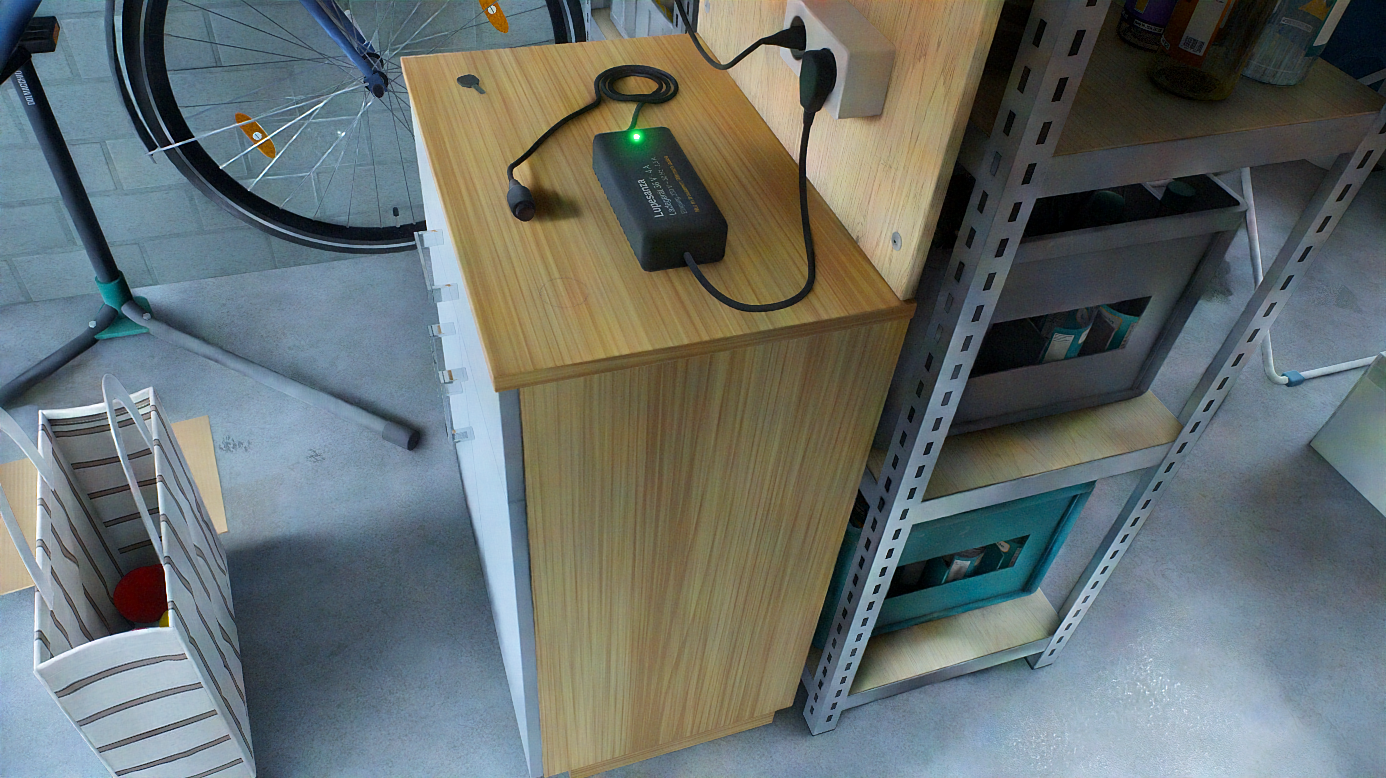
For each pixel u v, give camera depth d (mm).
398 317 2143
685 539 1084
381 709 1500
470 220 975
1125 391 1263
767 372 935
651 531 1053
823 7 904
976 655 1523
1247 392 2156
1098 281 1093
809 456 1052
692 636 1239
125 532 1562
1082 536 1835
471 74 1188
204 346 1977
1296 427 2087
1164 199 1108
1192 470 1976
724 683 1359
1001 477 1175
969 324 935
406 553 1706
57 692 1122
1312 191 2789
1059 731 1550
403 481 1819
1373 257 2570
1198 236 1093
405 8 1925
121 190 1994
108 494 1495
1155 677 1631
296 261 2233
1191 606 1738
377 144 2103
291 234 1686
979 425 1205
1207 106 902
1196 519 1884
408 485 1813
